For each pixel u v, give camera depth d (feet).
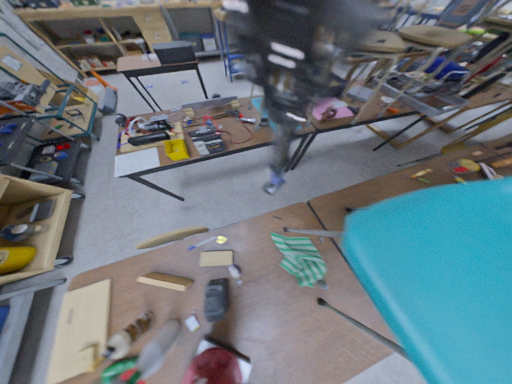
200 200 4.728
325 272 1.725
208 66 10.114
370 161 5.700
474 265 0.684
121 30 8.560
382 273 0.645
